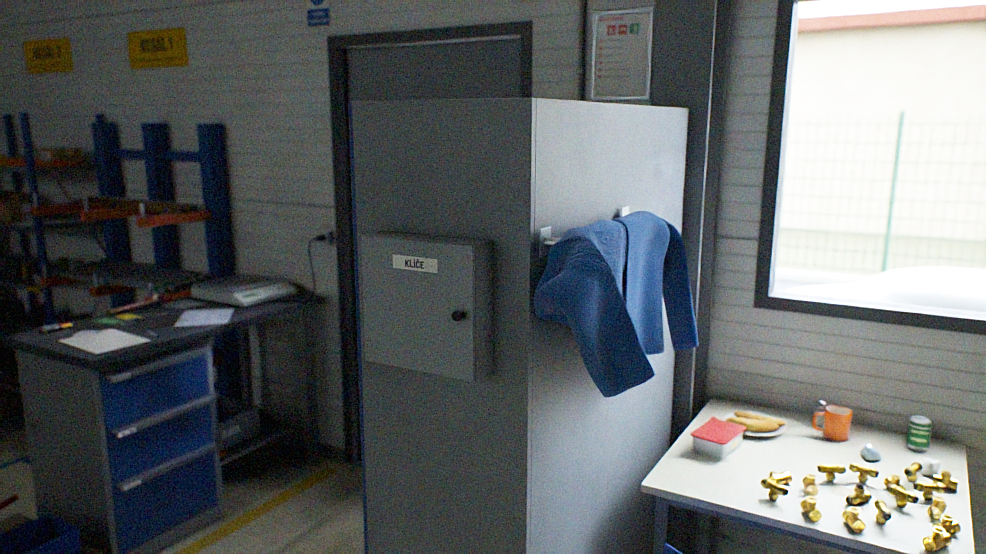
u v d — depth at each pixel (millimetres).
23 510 3412
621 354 1492
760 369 2695
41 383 2935
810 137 11964
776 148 2528
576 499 1938
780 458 2271
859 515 1874
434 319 1606
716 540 2807
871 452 2250
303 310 3679
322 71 3498
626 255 1754
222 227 3957
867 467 2112
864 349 2506
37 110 4750
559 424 1788
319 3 3432
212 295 3551
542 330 1649
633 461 2326
